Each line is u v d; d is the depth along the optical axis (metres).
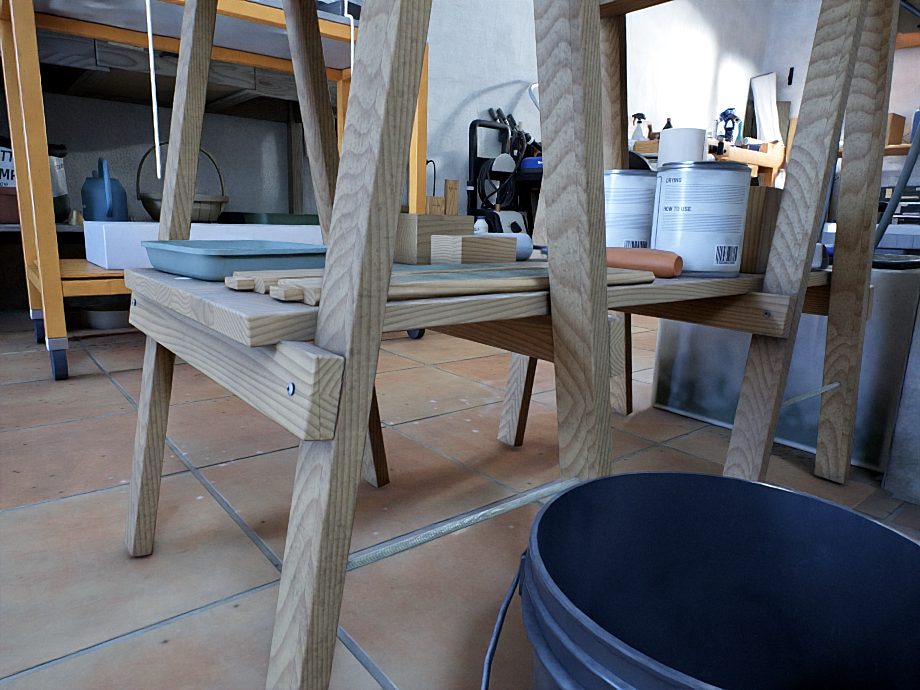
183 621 0.537
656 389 1.195
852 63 0.632
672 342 1.157
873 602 0.352
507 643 0.522
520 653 0.510
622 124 0.980
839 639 0.371
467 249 0.624
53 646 0.501
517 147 2.952
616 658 0.246
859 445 0.926
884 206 4.150
